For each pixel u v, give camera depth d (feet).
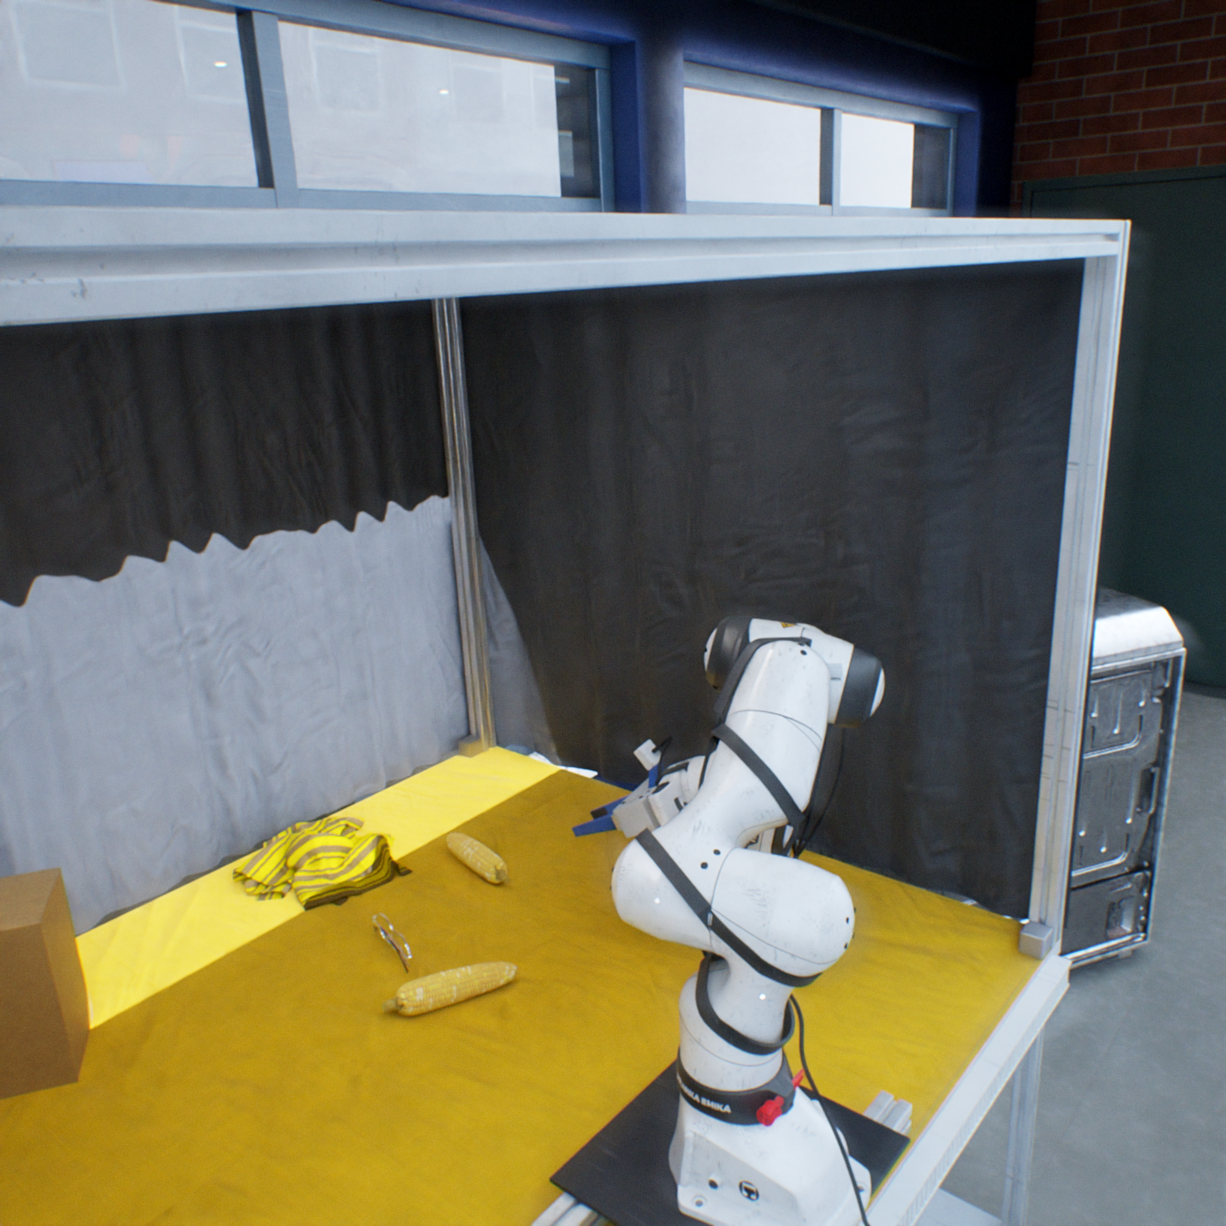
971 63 13.364
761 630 4.282
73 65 5.777
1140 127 13.994
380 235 1.625
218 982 5.412
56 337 5.308
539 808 7.023
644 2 8.667
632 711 7.135
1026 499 5.038
